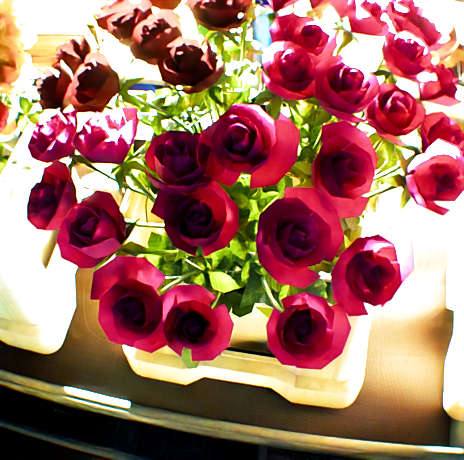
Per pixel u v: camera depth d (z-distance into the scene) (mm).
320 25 437
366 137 369
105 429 1221
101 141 356
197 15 433
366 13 433
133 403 716
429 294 791
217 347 343
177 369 691
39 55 1236
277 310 345
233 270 493
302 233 325
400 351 743
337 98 351
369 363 736
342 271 362
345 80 354
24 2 538
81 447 904
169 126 517
